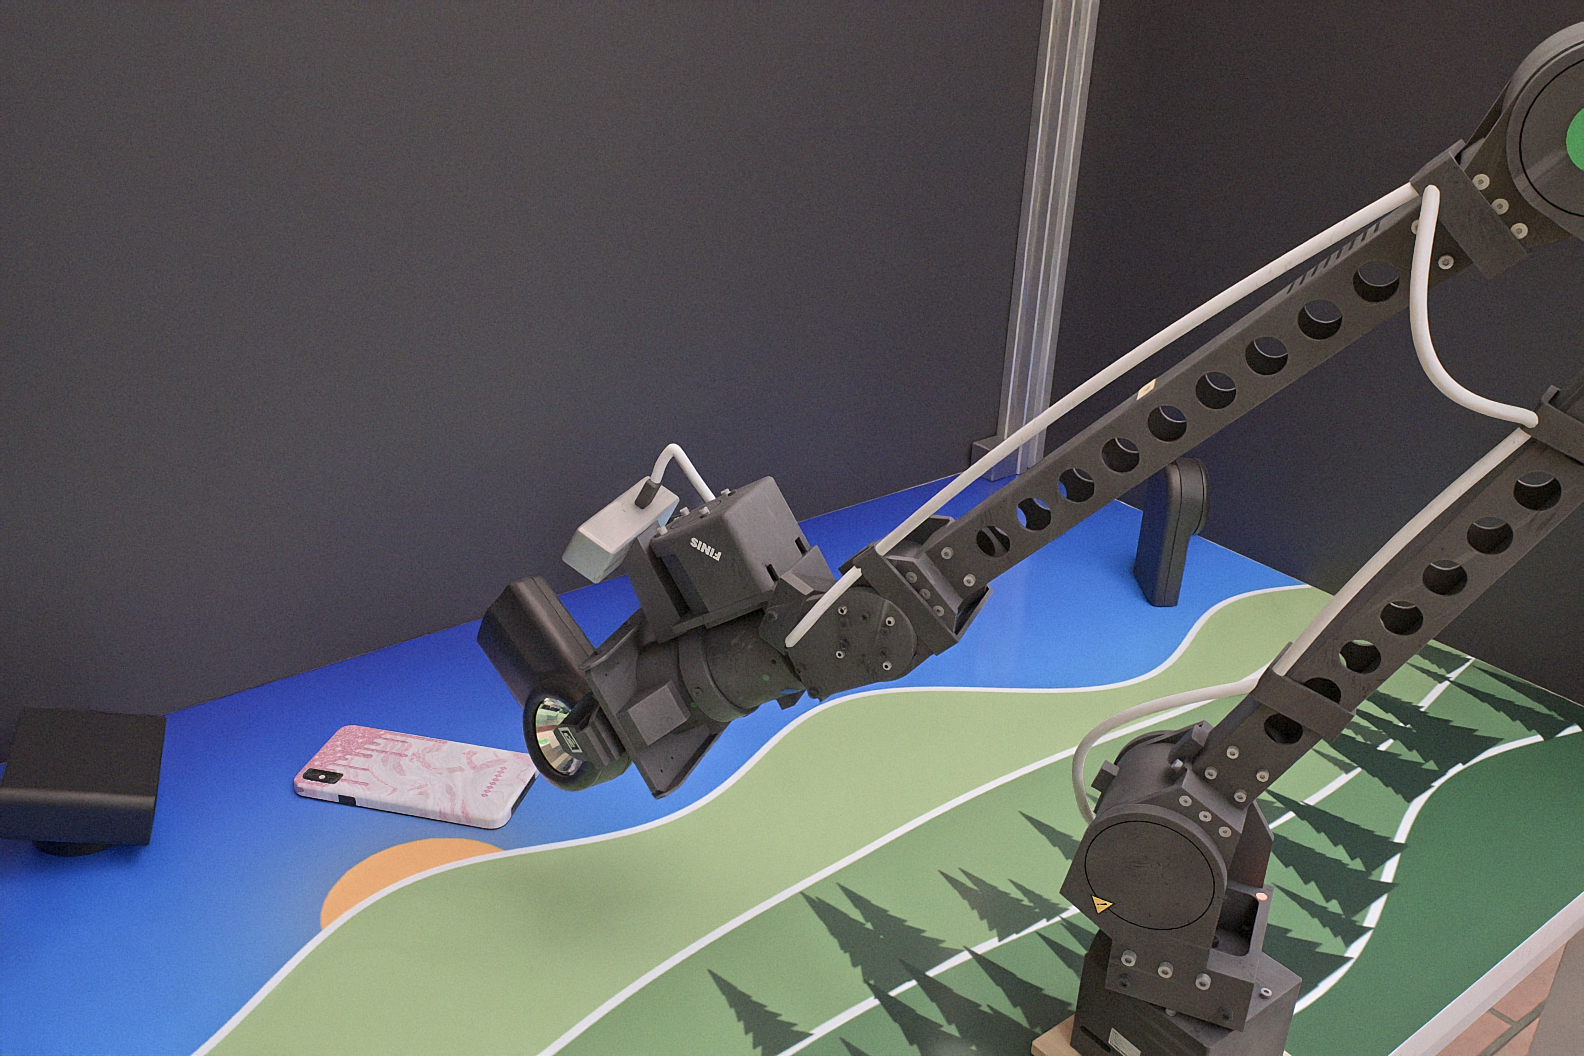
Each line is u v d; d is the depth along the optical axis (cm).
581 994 84.3
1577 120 51.5
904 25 130.4
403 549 117.2
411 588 119.0
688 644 80.5
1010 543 70.4
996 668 120.5
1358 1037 83.7
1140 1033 75.9
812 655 75.4
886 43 129.8
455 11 103.6
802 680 78.5
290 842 96.0
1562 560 117.1
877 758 107.7
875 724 111.9
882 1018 83.6
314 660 115.7
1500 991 96.4
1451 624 126.2
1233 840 69.6
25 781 89.7
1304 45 124.0
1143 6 136.0
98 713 98.4
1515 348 115.9
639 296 122.8
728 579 76.5
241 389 103.7
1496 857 99.7
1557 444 57.9
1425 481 124.9
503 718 110.6
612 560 77.8
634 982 85.4
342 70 100.0
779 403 137.6
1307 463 133.8
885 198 136.7
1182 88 134.7
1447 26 114.0
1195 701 69.1
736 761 106.6
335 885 92.2
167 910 89.5
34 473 96.8
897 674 73.6
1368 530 130.5
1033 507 72.5
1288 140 127.4
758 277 130.3
